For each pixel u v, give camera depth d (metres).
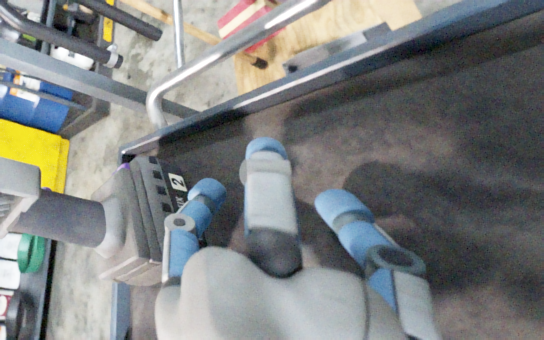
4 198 0.260
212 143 0.356
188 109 0.625
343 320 0.113
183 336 0.144
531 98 0.169
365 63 0.235
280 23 0.312
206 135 0.367
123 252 0.298
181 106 0.620
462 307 0.170
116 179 0.345
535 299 0.151
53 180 2.627
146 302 0.377
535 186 0.160
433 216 0.189
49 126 2.857
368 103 0.234
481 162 0.178
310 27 0.895
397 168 0.209
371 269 0.171
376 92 0.232
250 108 0.316
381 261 0.166
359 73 0.246
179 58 0.538
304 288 0.125
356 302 0.115
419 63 0.215
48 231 0.289
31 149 2.651
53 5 2.593
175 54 0.548
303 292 0.125
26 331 2.002
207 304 0.133
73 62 2.552
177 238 0.212
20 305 2.253
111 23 2.747
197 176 0.362
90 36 2.829
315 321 0.118
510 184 0.167
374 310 0.114
